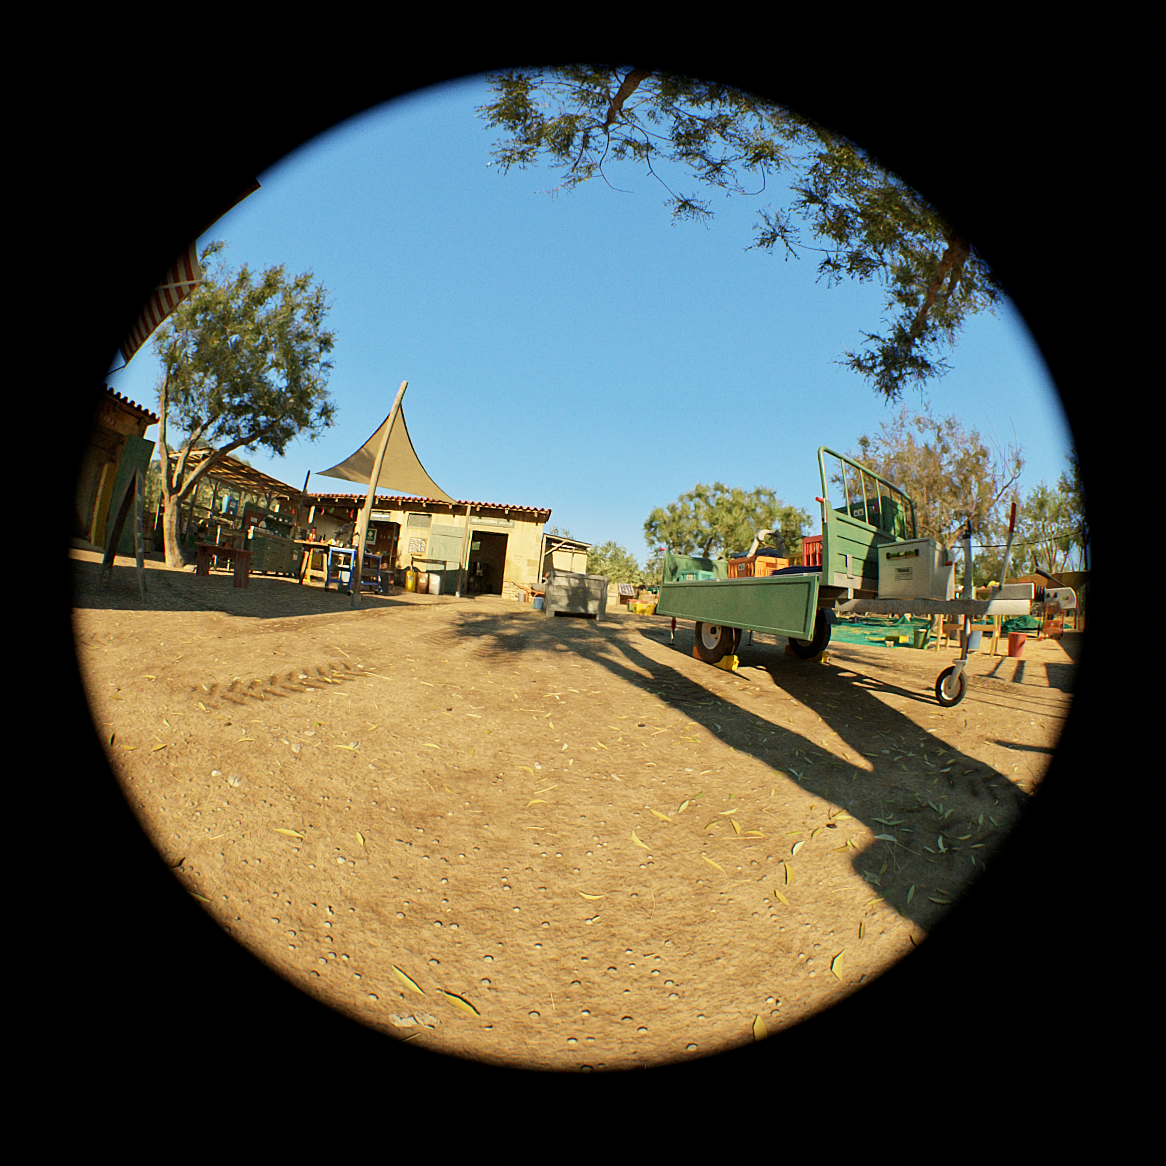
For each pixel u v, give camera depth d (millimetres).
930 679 1062
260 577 3710
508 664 1699
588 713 1083
